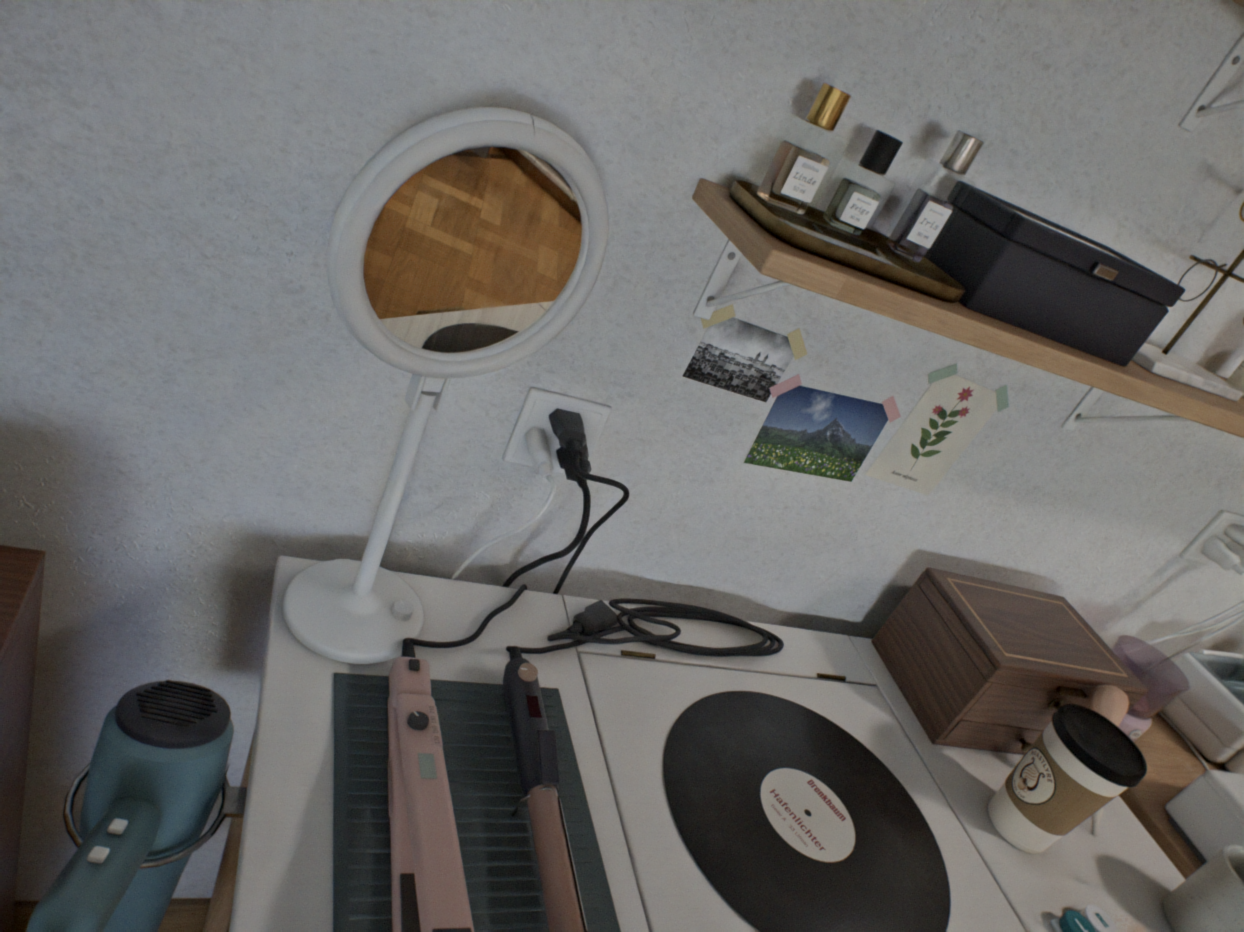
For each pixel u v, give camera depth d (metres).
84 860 0.517
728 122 0.720
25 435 0.737
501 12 0.633
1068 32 0.744
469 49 0.643
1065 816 0.858
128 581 0.848
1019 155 0.802
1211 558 1.216
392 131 0.663
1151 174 0.849
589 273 0.664
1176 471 1.127
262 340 0.736
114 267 0.674
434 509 0.883
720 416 0.899
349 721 0.698
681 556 1.006
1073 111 0.789
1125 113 0.803
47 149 0.617
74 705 0.924
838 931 0.719
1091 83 0.777
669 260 0.781
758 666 0.979
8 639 0.686
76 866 0.511
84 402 0.732
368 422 0.806
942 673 0.995
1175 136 0.830
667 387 0.862
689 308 0.815
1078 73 0.768
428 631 0.820
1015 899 0.835
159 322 0.707
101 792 0.592
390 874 0.607
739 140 0.731
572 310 0.680
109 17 0.581
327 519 0.860
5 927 0.996
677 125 0.712
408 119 0.661
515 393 0.825
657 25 0.663
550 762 0.680
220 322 0.719
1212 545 1.209
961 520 1.085
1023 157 0.804
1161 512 1.171
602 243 0.648
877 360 0.904
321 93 0.637
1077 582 1.221
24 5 0.567
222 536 0.842
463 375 0.671
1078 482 1.095
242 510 0.830
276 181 0.665
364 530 0.878
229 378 0.749
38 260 0.659
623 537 0.967
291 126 0.645
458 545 0.918
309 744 0.670
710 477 0.945
